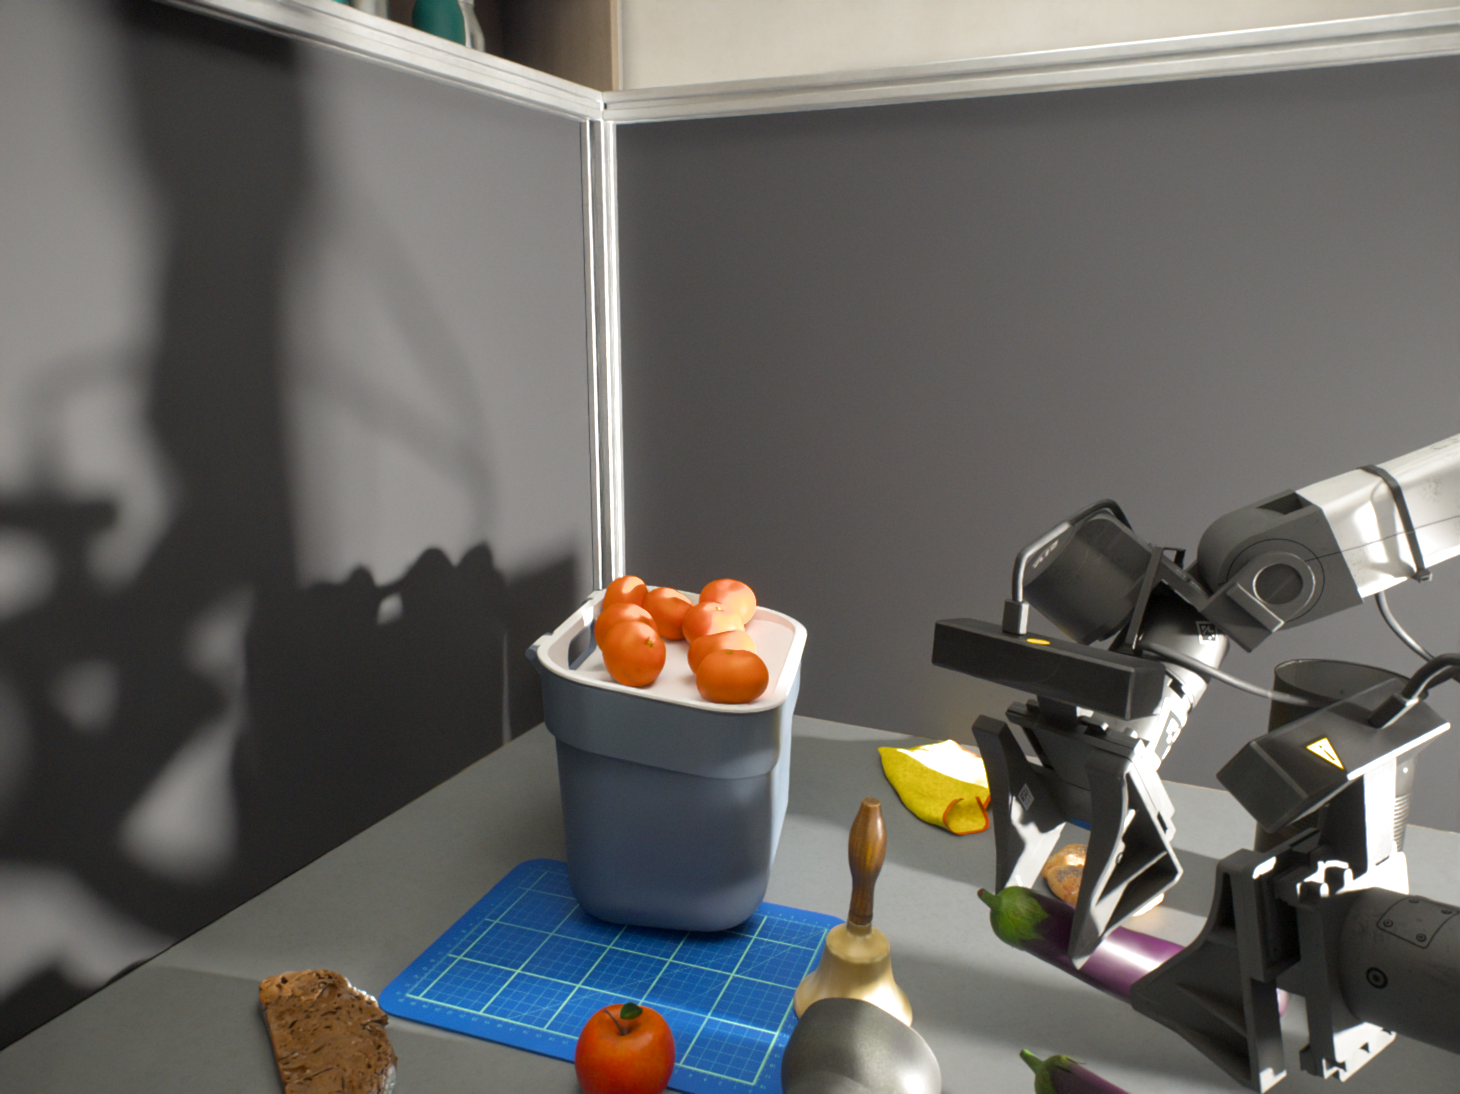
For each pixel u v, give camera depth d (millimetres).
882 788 1089
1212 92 967
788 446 1211
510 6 1890
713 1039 717
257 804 885
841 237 1135
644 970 789
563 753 803
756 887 820
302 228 867
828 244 1142
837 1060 588
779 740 810
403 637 1023
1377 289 946
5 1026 717
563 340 1216
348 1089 661
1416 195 921
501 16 1896
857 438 1174
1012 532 1124
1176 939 838
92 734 748
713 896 800
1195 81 971
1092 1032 731
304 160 863
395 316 971
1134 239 1018
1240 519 625
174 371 776
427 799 1063
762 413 1216
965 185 1071
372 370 952
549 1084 680
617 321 1261
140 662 775
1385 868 480
